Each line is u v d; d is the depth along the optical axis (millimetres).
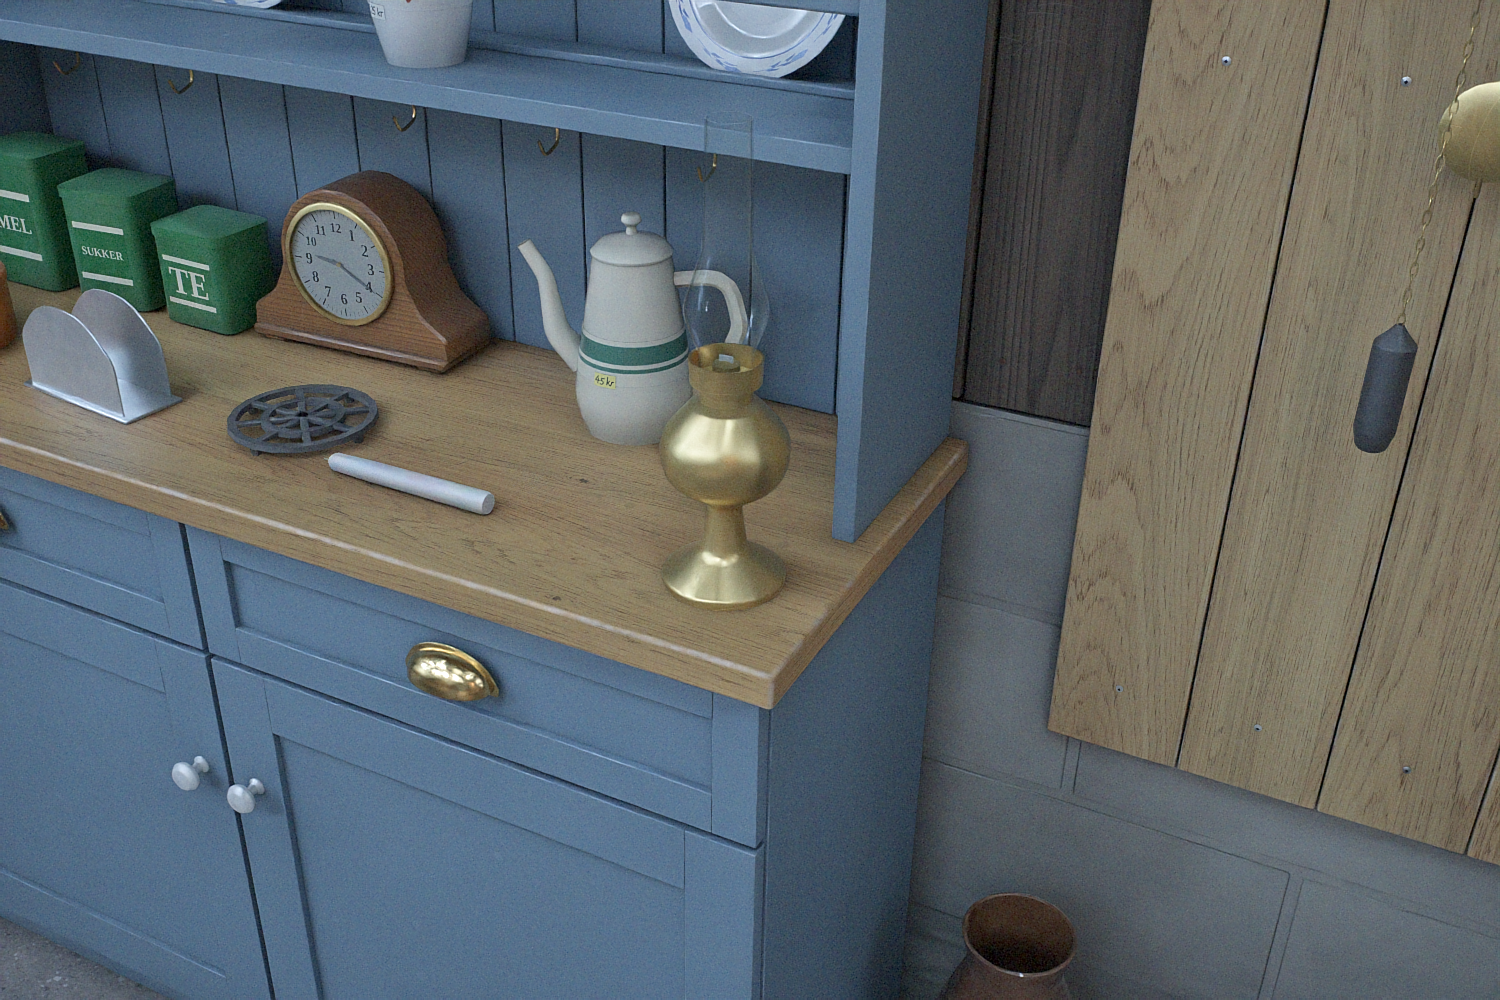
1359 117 1200
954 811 1737
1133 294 1349
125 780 1707
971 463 1527
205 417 1523
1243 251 1287
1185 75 1247
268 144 1749
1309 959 1601
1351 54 1183
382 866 1548
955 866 1773
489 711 1363
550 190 1594
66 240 1803
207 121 1777
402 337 1627
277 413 1512
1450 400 1262
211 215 1714
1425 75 1165
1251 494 1380
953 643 1635
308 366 1639
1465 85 1156
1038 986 1534
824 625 1226
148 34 1495
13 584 1631
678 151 1502
